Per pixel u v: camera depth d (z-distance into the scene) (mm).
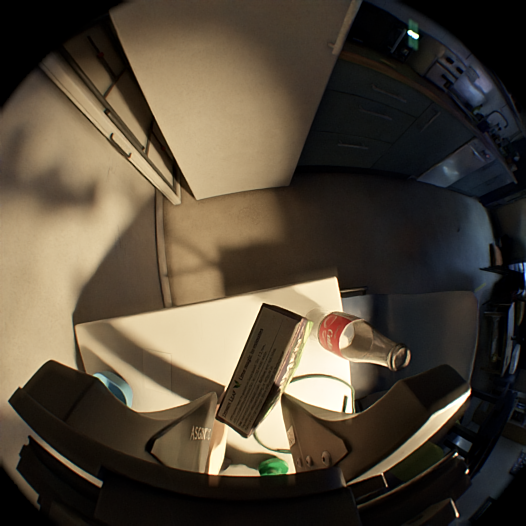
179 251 1046
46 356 201
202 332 314
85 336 292
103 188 468
